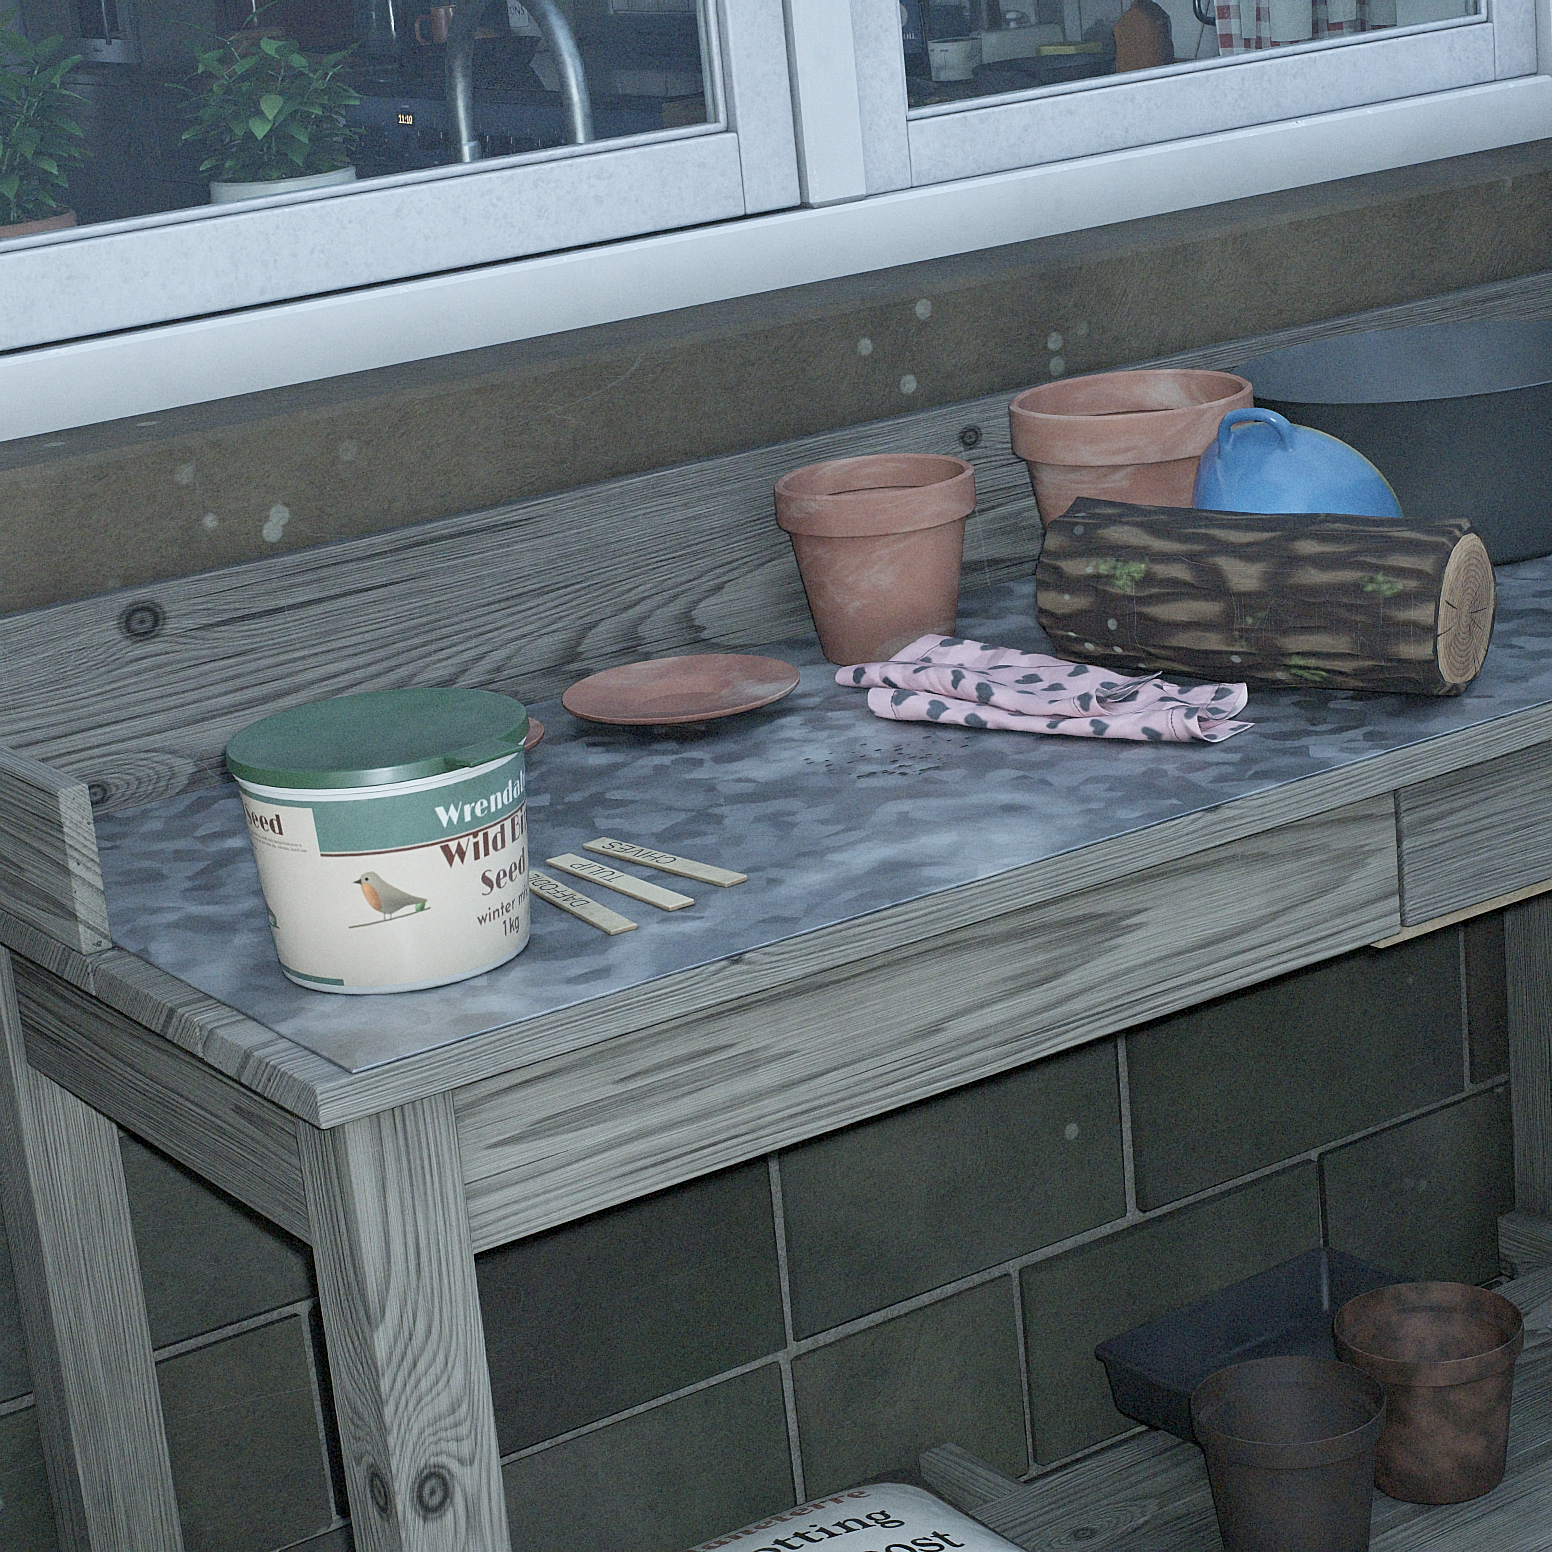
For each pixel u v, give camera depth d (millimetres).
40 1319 2160
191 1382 2293
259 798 1763
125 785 2148
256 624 2177
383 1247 1724
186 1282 2281
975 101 2589
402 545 2223
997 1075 2635
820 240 2505
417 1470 1759
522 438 2274
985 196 2578
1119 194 2646
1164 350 2554
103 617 2120
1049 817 1954
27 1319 2182
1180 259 2547
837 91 2495
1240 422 2304
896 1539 2259
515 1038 1721
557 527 2283
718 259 2461
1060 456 2295
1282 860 2024
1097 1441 2749
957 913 1860
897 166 2553
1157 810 1947
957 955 1904
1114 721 2076
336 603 2205
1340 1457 2288
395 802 1739
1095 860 1906
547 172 2391
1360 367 2580
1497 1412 2407
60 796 1864
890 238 2538
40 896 1923
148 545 2143
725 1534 2320
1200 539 2145
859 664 2262
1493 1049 2920
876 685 2232
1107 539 2178
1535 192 2730
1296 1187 2819
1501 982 2912
